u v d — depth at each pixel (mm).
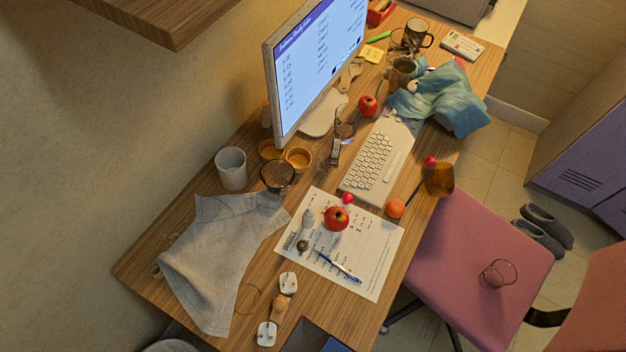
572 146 1603
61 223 667
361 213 980
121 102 657
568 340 894
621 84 1441
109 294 921
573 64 1776
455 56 1280
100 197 725
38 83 507
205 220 937
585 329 877
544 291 1654
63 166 611
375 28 1402
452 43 1353
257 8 897
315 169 1046
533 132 2148
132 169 771
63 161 606
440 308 1132
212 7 296
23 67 480
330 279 881
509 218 1841
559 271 1708
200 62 801
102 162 685
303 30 788
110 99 632
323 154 1076
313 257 908
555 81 1881
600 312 888
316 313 839
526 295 1158
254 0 870
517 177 1977
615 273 948
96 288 859
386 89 1232
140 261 878
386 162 1056
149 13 279
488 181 1952
